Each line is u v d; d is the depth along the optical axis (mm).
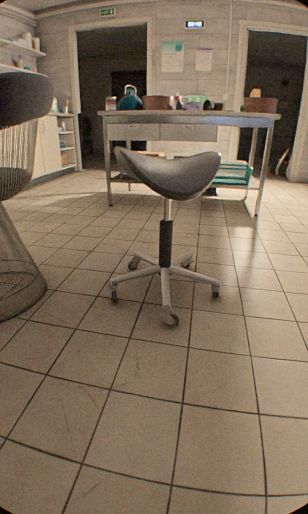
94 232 1748
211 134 1876
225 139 3565
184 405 653
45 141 3204
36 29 3302
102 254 1446
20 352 802
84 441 562
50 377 723
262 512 410
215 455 535
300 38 4044
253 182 2203
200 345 845
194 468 511
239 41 2949
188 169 819
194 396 677
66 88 3652
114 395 678
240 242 1612
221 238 1668
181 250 1501
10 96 553
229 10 2795
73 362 776
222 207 2322
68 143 4006
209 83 3274
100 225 1873
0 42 2614
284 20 2700
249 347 834
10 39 2794
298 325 924
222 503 441
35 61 3519
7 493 433
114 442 563
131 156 753
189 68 3235
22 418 603
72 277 1223
